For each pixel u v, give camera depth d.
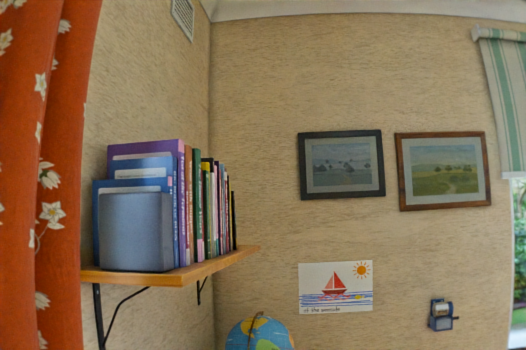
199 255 0.789
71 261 0.396
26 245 0.316
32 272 0.324
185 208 0.735
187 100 1.362
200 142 1.516
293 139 1.605
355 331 1.489
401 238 1.508
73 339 0.381
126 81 0.878
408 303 1.474
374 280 1.504
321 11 1.645
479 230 1.466
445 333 1.437
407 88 1.568
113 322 0.687
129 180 0.677
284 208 1.580
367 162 1.546
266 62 1.655
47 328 0.362
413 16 1.597
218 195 0.986
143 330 0.891
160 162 0.689
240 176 1.615
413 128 1.548
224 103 1.658
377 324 1.481
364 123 1.576
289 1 1.646
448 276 1.464
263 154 1.613
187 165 0.768
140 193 0.613
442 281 1.465
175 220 0.686
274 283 1.552
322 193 1.547
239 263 1.578
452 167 1.498
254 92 1.647
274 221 1.579
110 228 0.612
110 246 0.609
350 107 1.590
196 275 0.651
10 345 0.279
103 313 0.714
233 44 1.684
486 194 1.462
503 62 1.489
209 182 0.911
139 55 0.949
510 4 1.494
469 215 1.479
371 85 1.589
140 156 0.722
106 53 0.773
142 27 0.960
